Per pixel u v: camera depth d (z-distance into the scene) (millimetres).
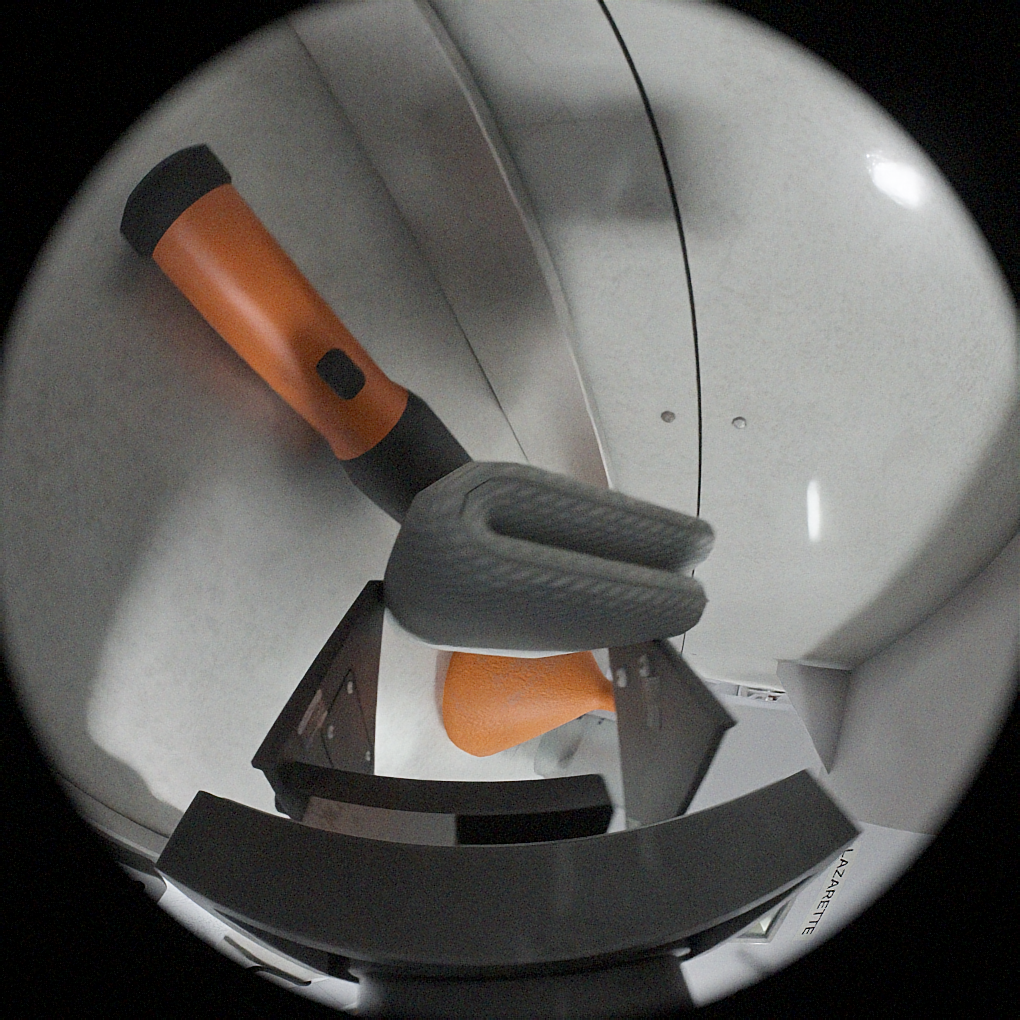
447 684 227
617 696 103
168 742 77
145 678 75
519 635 85
